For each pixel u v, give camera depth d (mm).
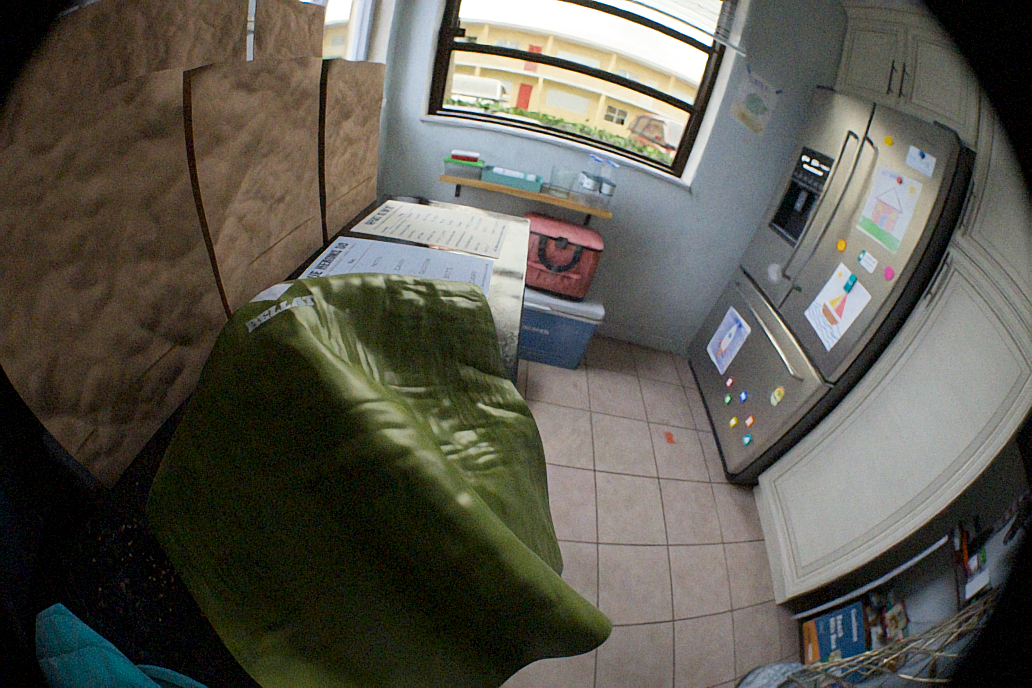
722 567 1009
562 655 115
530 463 251
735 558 1037
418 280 265
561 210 1478
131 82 61
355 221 461
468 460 218
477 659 134
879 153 478
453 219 512
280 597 132
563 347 1578
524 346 1601
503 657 132
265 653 98
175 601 104
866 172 567
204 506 138
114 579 87
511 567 122
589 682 696
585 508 1156
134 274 130
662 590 941
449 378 255
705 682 660
